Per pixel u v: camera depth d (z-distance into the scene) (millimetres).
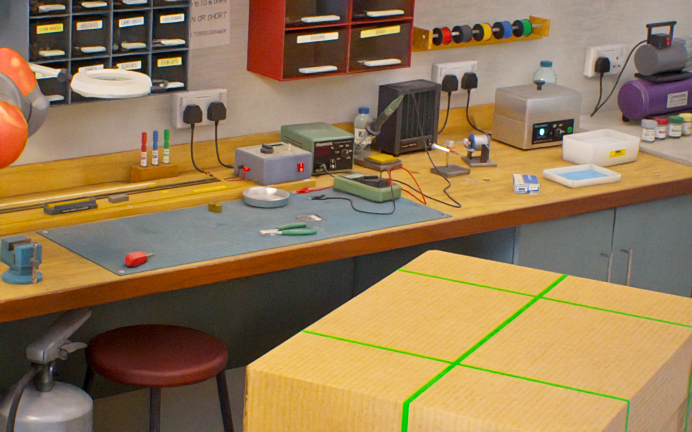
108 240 4043
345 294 5068
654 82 5377
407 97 4861
